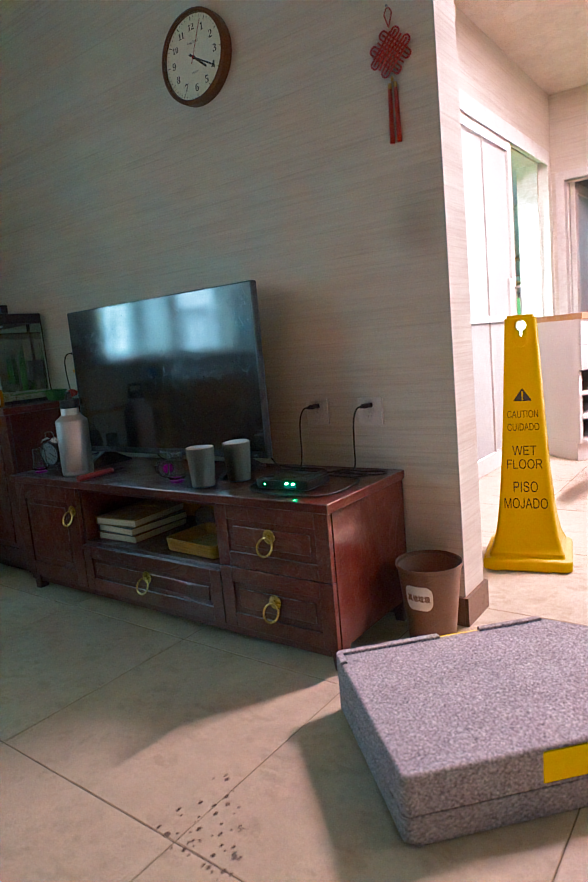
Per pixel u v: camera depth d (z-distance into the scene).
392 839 1.114
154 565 2.063
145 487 2.010
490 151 3.856
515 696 1.269
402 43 1.706
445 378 1.814
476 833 1.110
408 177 1.775
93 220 2.608
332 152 1.903
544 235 4.881
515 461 2.293
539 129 4.851
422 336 1.833
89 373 2.483
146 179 2.386
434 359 1.824
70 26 2.492
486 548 2.561
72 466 2.308
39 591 2.535
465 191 3.542
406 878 1.030
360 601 1.748
